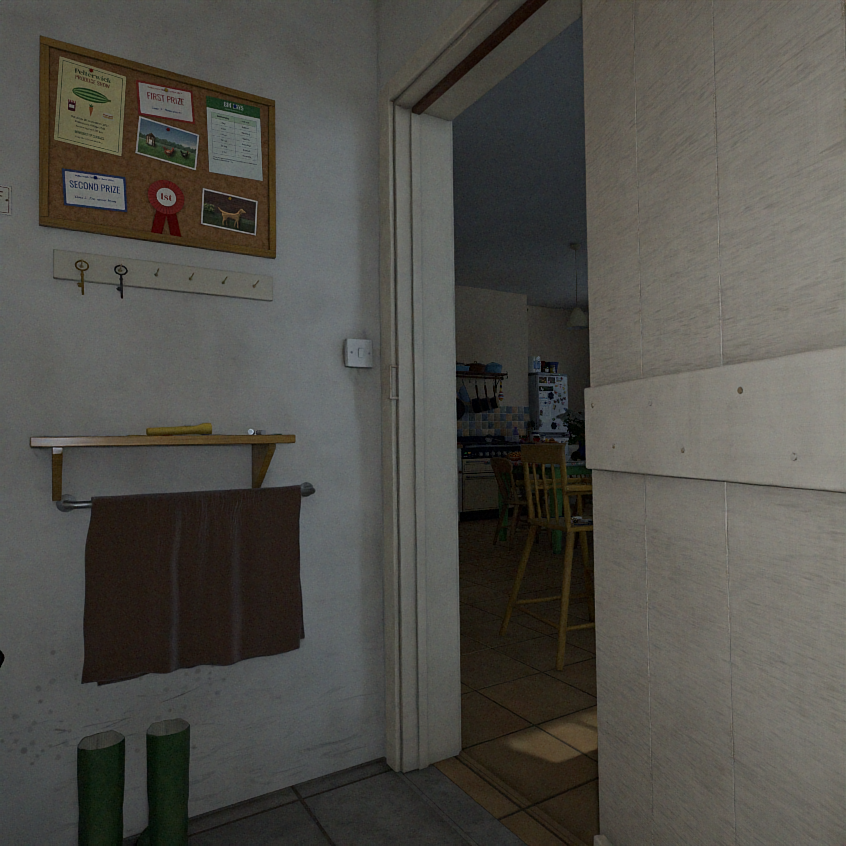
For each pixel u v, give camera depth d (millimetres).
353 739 1862
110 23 1579
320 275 1855
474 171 4546
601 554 1052
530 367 8509
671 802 872
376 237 1957
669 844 877
